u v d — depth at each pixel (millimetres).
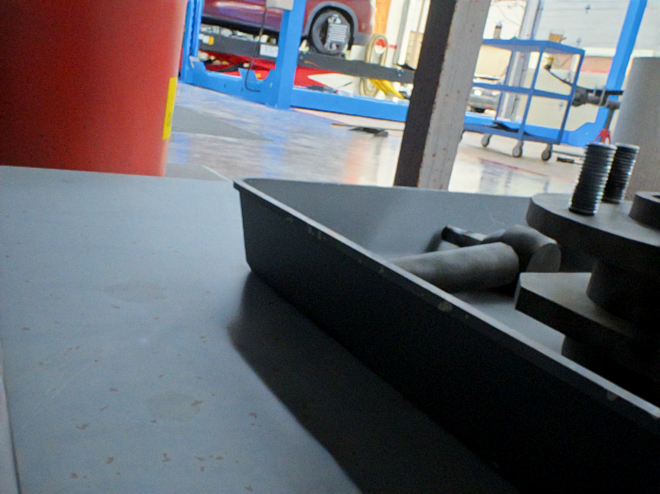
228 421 202
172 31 890
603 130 5714
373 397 233
